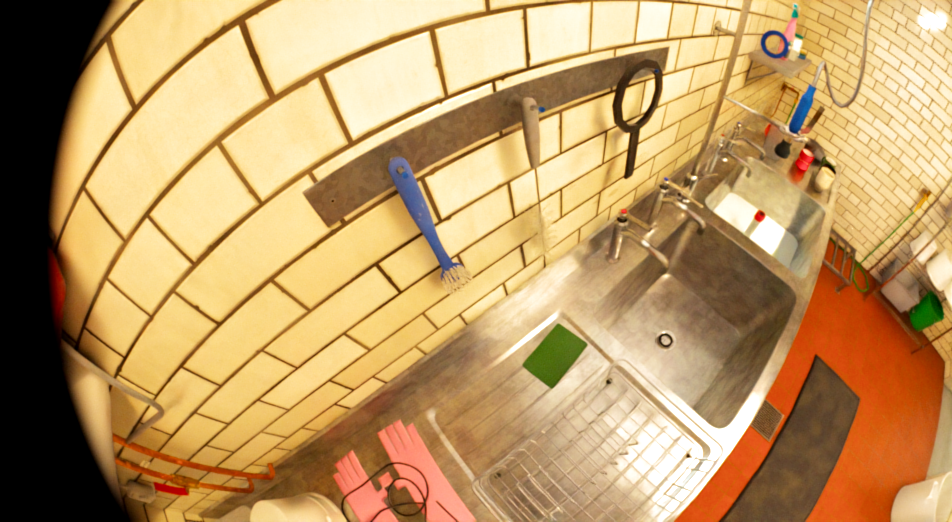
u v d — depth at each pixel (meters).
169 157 0.099
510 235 0.568
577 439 0.585
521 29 0.304
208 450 0.212
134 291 0.086
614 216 0.855
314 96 0.197
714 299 1.139
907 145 1.074
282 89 0.168
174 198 0.118
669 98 0.656
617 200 0.812
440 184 0.380
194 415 0.184
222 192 0.165
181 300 0.152
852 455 0.954
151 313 0.112
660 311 1.180
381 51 0.217
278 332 0.294
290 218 0.244
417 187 0.308
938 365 1.060
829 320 1.582
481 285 0.604
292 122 0.194
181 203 0.127
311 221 0.267
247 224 0.203
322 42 0.170
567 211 0.661
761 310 0.953
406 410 0.610
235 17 0.091
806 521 0.788
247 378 0.271
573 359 0.698
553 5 0.304
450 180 0.388
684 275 1.219
